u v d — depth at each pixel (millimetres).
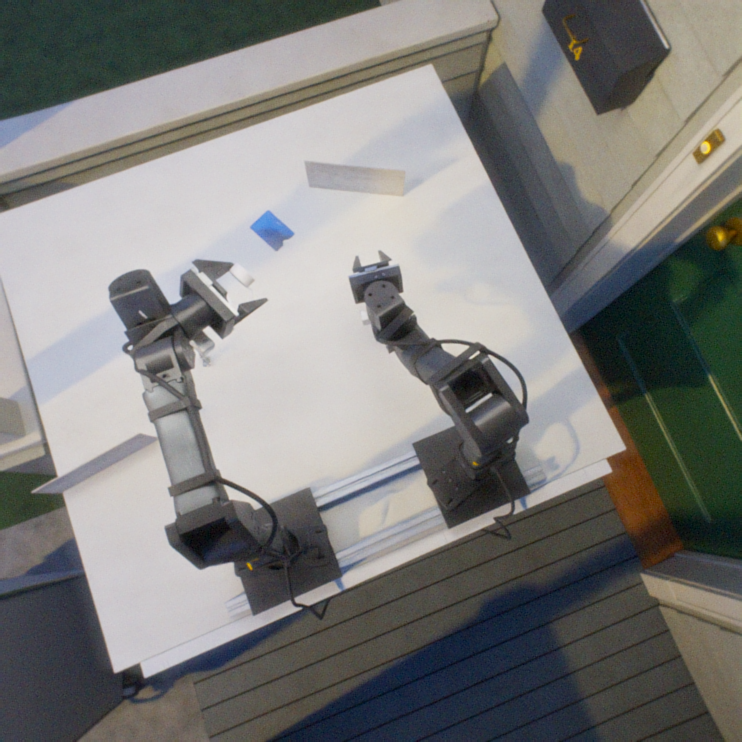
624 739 1882
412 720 1884
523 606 1970
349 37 1544
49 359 1234
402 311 958
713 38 950
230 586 1135
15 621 1332
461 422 771
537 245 1856
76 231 1303
